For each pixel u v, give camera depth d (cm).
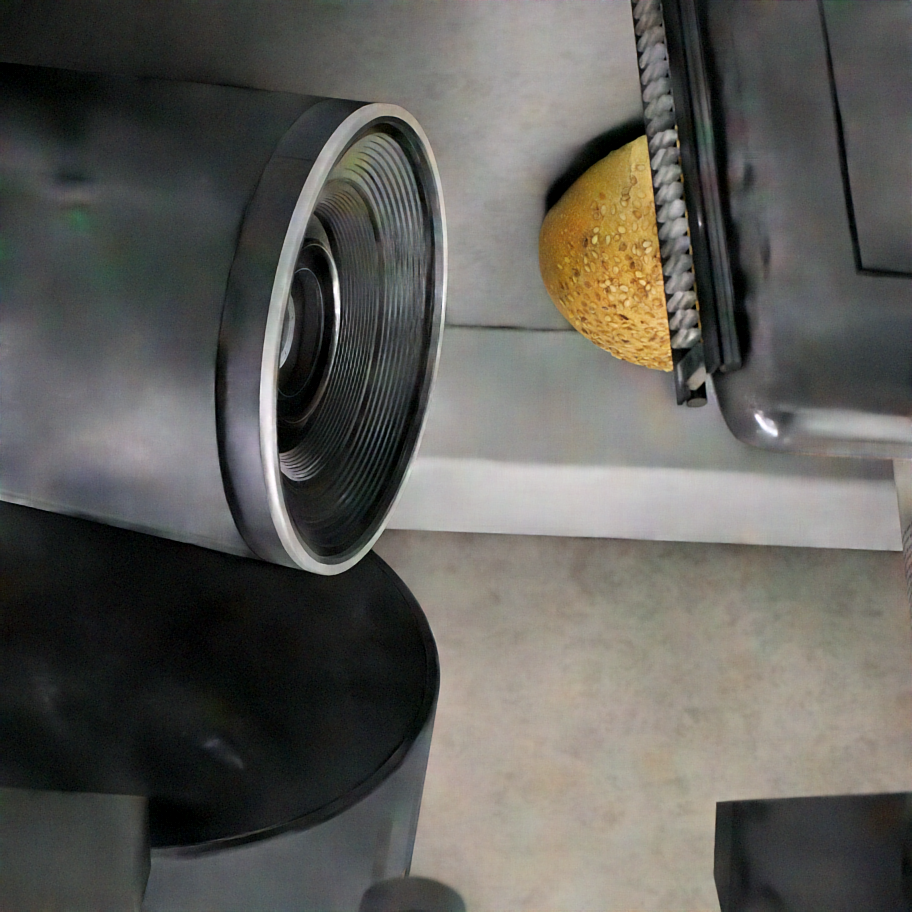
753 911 23.2
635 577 53.5
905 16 24.3
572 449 48.7
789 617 53.7
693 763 52.1
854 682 53.4
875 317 23.0
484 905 50.3
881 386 22.8
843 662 53.5
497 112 40.5
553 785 51.5
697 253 23.0
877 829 18.8
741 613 53.6
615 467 48.7
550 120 40.8
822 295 22.8
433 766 51.2
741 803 23.5
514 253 46.1
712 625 53.4
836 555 54.5
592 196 41.0
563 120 40.8
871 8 24.2
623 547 53.7
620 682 52.6
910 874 17.8
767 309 22.6
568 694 52.3
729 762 52.3
